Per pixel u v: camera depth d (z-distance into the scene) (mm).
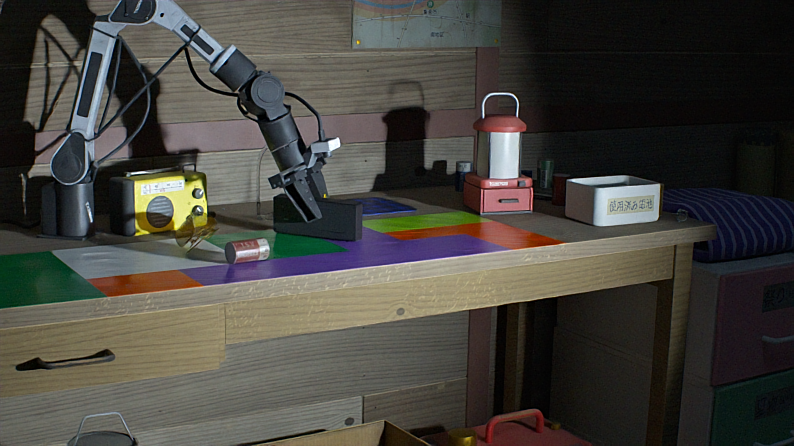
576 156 2740
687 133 2905
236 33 2279
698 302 2333
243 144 2323
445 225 2133
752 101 3000
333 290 1836
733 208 2431
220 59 1958
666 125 2862
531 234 2065
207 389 2375
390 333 2568
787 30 3034
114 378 1657
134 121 2208
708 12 2878
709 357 2313
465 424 2707
